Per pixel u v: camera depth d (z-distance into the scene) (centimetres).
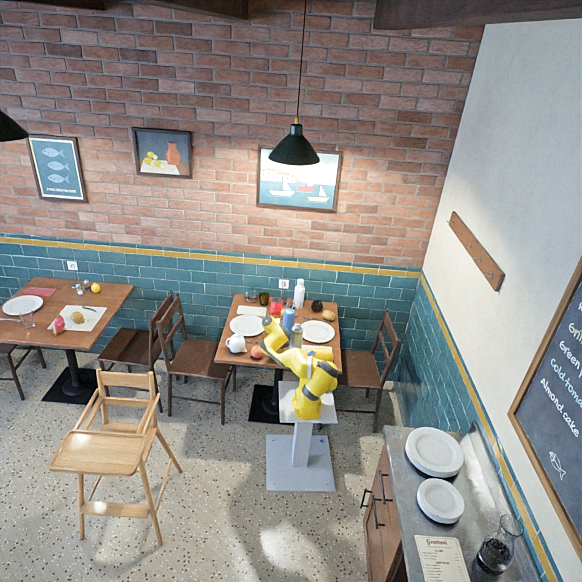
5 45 257.8
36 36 253.9
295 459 286.9
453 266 251.7
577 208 143.2
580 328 135.4
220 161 284.2
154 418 241.2
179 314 318.6
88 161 290.9
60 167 293.4
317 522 260.3
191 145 279.5
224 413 314.6
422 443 197.1
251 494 273.5
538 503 150.6
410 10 144.8
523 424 162.7
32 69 263.8
